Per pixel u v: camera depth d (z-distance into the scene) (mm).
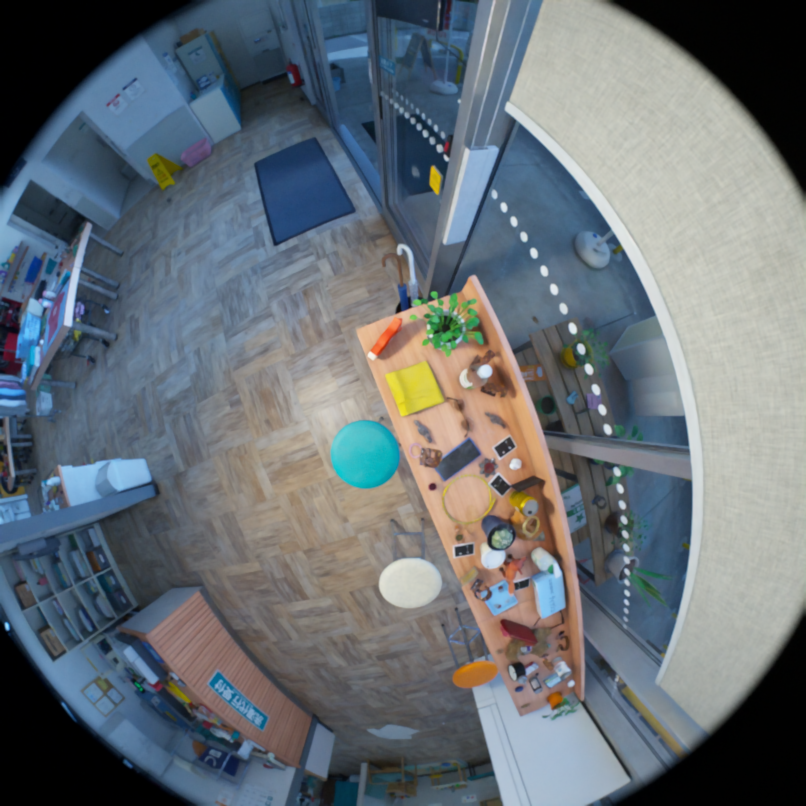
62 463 1717
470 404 857
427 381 848
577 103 183
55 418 1740
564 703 702
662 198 184
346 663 1671
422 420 854
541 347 1147
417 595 1093
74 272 1046
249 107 1917
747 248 88
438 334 784
